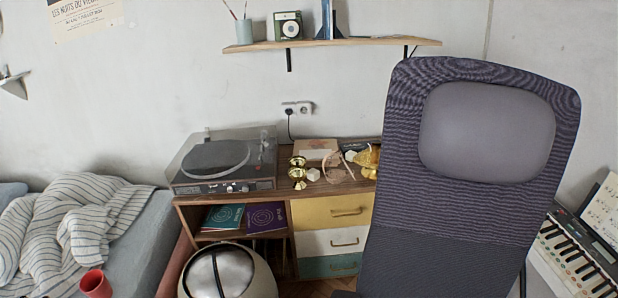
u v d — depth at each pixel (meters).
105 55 0.990
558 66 0.705
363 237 1.076
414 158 0.544
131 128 1.190
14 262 0.606
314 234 1.042
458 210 0.547
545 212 0.460
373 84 1.182
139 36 0.974
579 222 0.576
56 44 0.912
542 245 0.548
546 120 0.359
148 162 1.299
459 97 0.417
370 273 0.703
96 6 0.868
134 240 0.957
